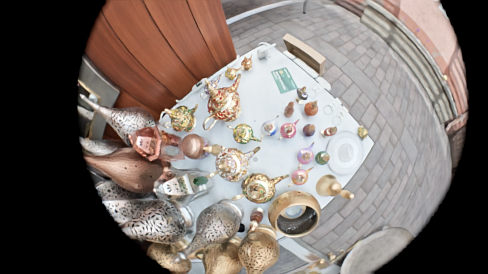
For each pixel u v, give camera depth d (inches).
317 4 56.05
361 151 9.98
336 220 15.97
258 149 8.66
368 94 28.89
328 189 7.52
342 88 29.72
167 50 10.01
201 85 13.24
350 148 10.34
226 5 57.97
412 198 11.47
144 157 5.98
